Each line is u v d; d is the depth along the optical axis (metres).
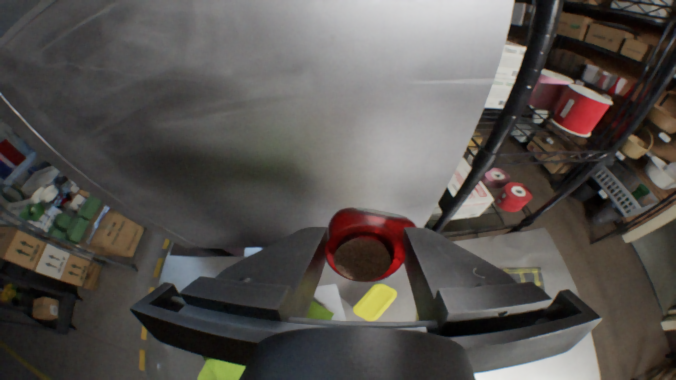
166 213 0.397
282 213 0.415
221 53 0.152
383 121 0.237
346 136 0.255
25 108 0.129
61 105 0.150
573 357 0.245
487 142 0.284
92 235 1.037
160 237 1.588
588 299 0.911
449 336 0.053
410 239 0.114
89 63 0.122
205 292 0.060
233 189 0.336
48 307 0.759
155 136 0.225
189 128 0.223
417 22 0.137
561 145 1.581
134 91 0.167
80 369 0.613
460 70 0.179
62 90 0.134
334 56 0.167
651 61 0.440
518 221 1.454
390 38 0.152
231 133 0.237
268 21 0.132
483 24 0.132
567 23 0.859
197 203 0.368
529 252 0.476
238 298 0.058
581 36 0.841
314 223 0.461
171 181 0.306
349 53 0.165
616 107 1.068
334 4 0.123
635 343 0.517
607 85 0.918
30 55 0.079
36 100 0.128
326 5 0.124
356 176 0.325
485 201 0.519
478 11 0.121
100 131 0.201
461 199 0.405
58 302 0.884
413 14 0.131
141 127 0.210
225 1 0.109
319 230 0.131
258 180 0.320
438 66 0.176
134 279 1.298
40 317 0.663
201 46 0.142
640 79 0.571
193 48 0.142
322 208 0.405
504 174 0.663
